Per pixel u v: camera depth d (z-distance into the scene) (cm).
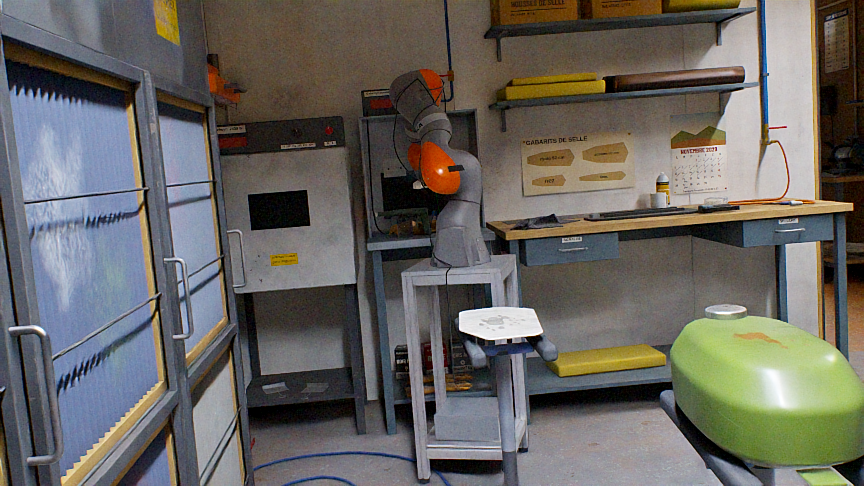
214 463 191.4
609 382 368.8
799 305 435.2
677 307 430.7
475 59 409.9
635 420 362.0
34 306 94.9
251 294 407.7
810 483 90.9
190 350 178.1
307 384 386.0
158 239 150.3
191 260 186.0
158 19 170.1
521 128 415.1
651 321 430.6
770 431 93.7
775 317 435.0
